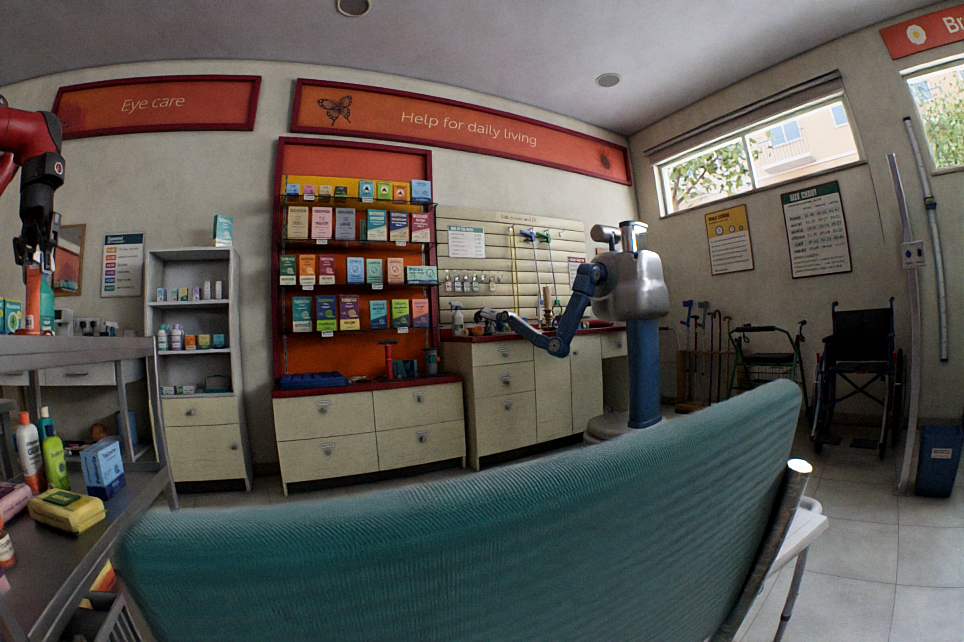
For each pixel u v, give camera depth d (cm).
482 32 233.7
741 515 20.1
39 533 33.5
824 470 150.5
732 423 17.8
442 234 287.3
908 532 73.7
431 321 277.3
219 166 216.5
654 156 365.2
